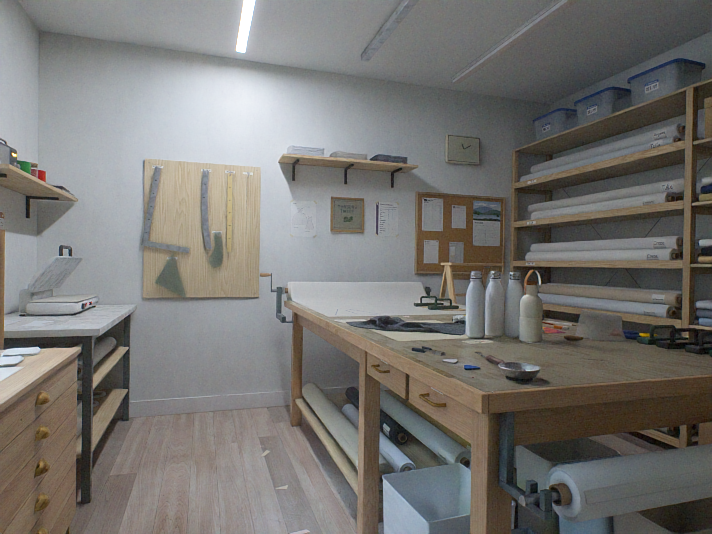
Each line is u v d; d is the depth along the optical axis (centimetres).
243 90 378.3
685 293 289.0
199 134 368.4
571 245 389.2
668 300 307.6
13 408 133.8
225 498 235.0
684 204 290.3
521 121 459.5
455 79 399.3
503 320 185.0
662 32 324.2
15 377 149.9
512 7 295.7
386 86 415.9
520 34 318.1
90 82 344.9
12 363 164.7
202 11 306.0
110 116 349.1
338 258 404.0
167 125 361.2
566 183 424.8
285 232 389.8
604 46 345.9
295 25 322.2
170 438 313.6
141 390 357.4
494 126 450.2
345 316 248.7
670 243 306.8
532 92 439.3
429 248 428.9
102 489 242.4
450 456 223.2
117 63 350.2
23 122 307.8
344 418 260.5
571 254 382.9
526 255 436.1
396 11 298.4
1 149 238.9
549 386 109.2
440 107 432.4
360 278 410.3
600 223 409.0
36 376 151.6
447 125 434.8
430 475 194.6
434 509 195.1
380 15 307.6
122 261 352.6
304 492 242.6
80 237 343.9
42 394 154.7
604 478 97.7
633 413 123.0
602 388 111.6
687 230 288.3
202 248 368.2
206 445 302.6
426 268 428.3
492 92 440.8
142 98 355.7
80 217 343.8
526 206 462.2
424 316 254.5
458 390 110.6
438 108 431.8
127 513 219.7
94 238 346.7
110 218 349.8
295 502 232.2
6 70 280.5
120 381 352.9
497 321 183.6
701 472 104.6
